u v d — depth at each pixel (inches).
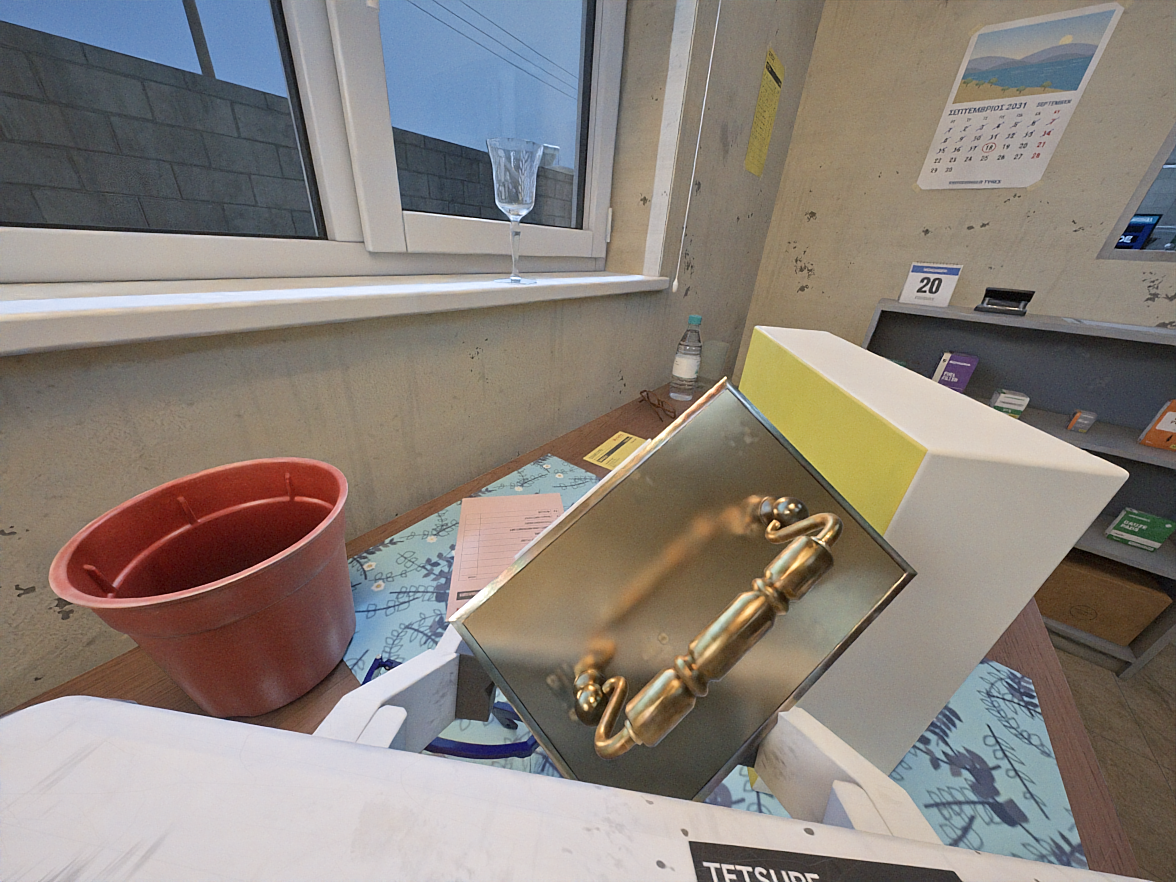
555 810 2.10
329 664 13.24
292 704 12.55
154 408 14.09
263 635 10.82
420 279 24.96
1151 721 41.89
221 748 2.23
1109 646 46.10
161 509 12.33
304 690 12.68
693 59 33.34
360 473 21.15
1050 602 48.85
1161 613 44.03
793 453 3.77
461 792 2.14
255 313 14.93
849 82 53.79
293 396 17.47
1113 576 45.71
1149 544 44.13
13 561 12.63
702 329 55.18
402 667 3.33
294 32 18.99
